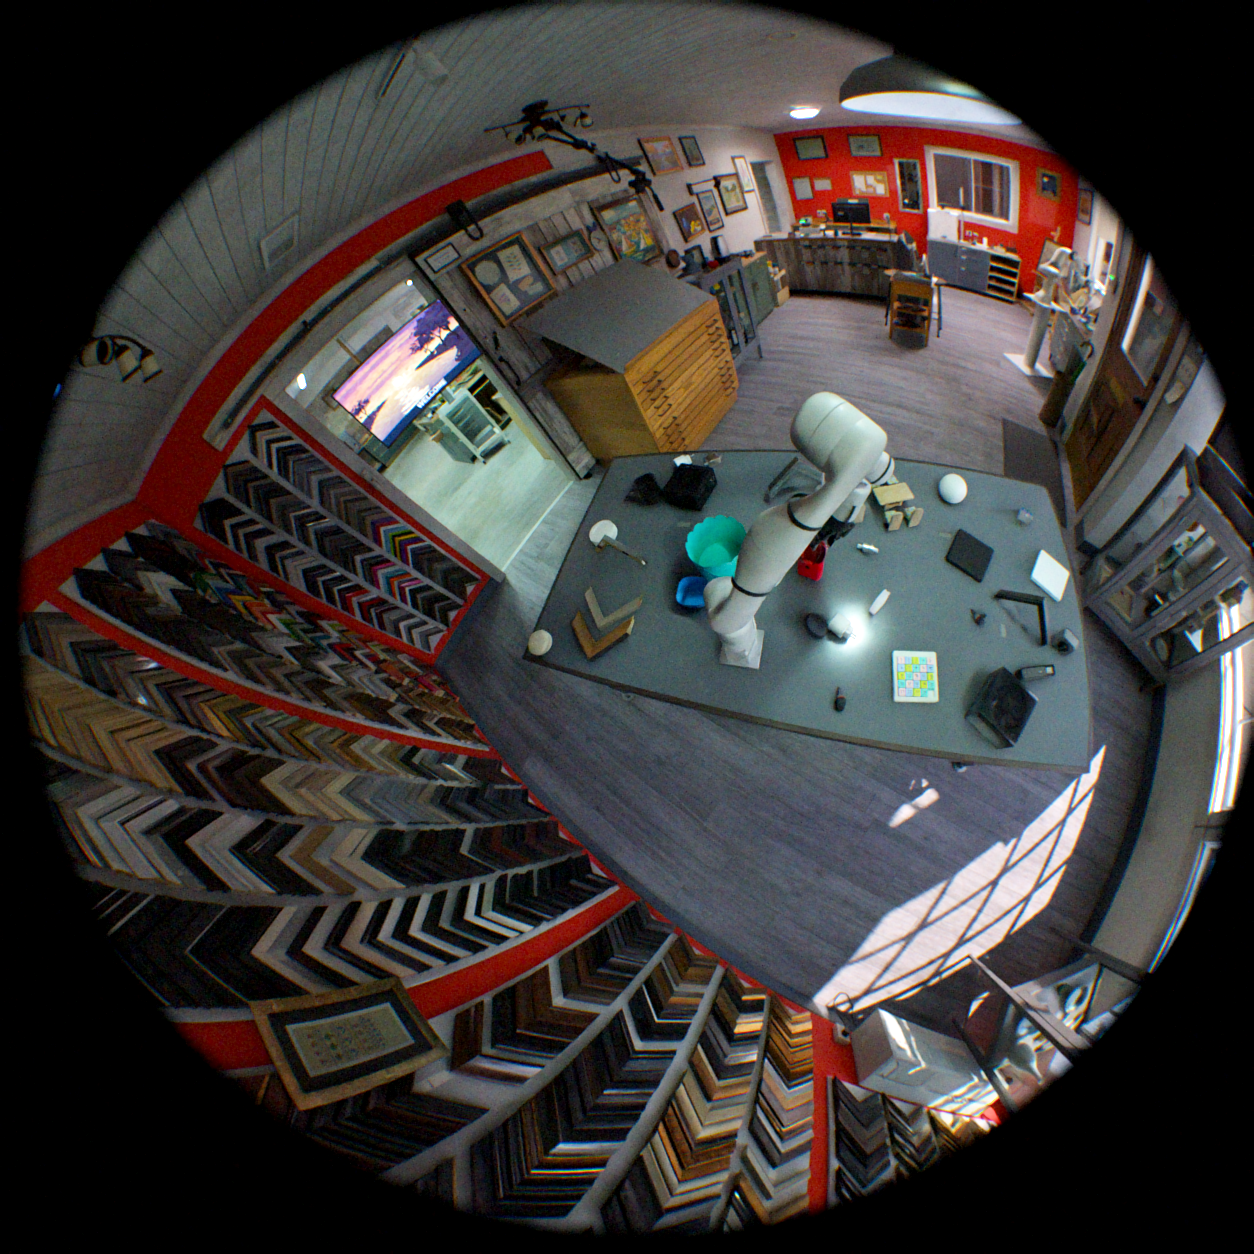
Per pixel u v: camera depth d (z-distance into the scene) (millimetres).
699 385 2249
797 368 2674
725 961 1077
